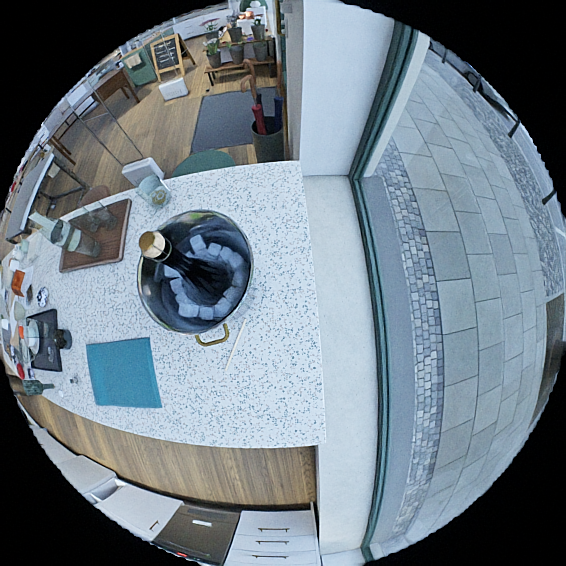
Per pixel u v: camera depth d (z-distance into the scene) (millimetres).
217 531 815
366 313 993
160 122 1879
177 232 421
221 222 404
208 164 952
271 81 1935
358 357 959
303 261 580
